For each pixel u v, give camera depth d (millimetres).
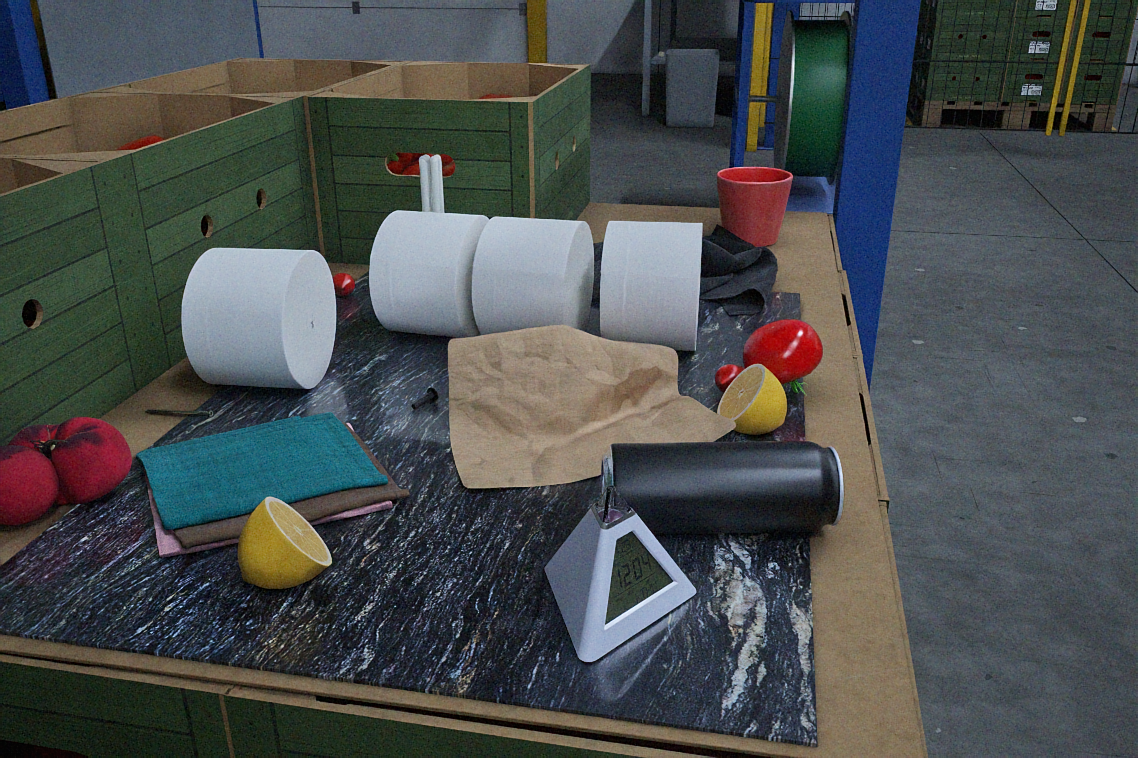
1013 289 3044
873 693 576
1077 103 5408
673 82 5554
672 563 643
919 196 4133
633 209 1601
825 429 884
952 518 1851
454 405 855
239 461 803
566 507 760
